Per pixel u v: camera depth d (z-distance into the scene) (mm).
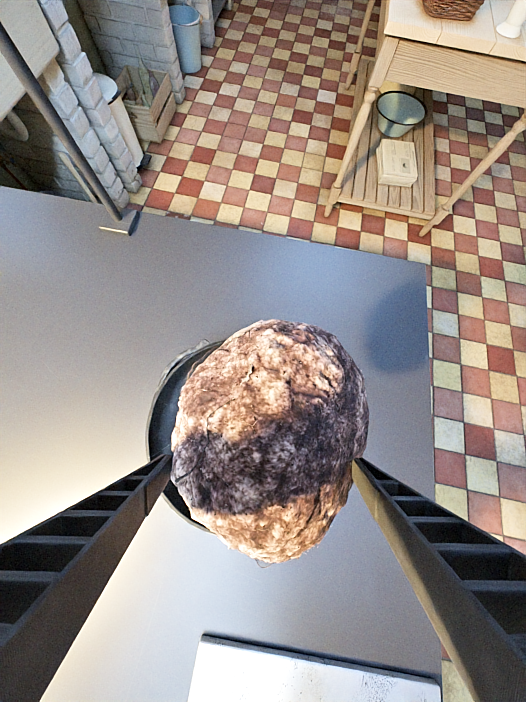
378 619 310
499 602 52
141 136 1604
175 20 1748
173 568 315
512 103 884
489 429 1160
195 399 102
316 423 95
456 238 1512
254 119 1752
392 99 1503
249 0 2256
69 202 486
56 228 466
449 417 1168
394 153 1369
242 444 84
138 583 309
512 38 756
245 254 470
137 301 428
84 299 424
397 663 298
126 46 1522
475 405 1192
